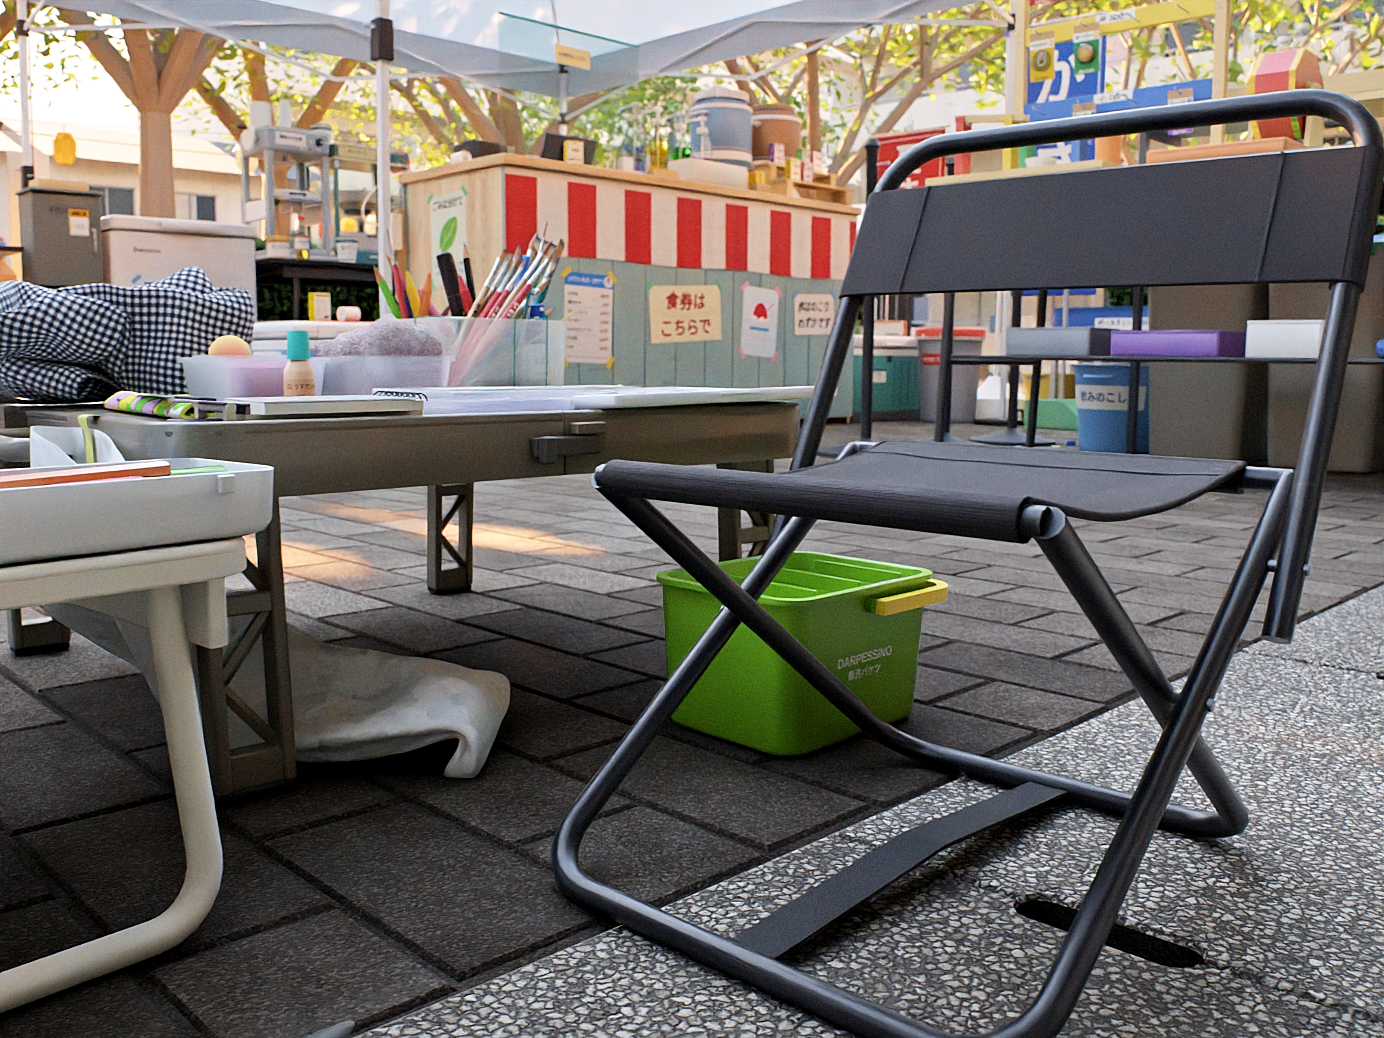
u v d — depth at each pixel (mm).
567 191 3868
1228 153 2449
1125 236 647
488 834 663
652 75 6439
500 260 1148
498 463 779
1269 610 536
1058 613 1256
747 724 802
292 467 682
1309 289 2958
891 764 781
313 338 3572
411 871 611
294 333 862
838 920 539
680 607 834
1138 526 1929
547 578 1439
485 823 677
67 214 4557
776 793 728
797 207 4669
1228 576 1476
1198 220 622
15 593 444
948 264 719
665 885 599
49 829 656
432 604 1282
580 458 826
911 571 882
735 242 4442
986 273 699
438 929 548
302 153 5402
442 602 1293
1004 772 736
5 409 884
